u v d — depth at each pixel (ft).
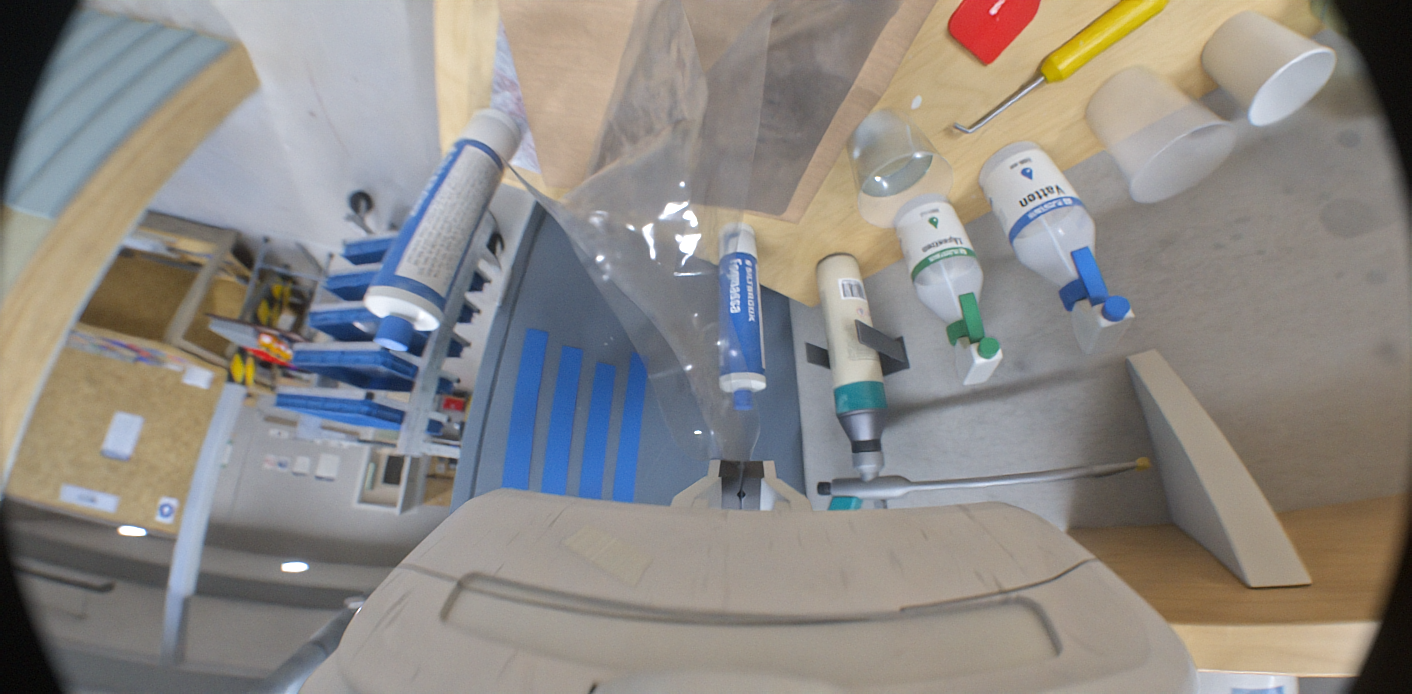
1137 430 0.626
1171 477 0.470
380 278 0.532
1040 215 0.723
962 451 1.070
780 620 0.200
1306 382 0.293
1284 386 0.335
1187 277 0.549
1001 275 1.050
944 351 1.209
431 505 14.146
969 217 1.144
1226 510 0.253
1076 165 0.827
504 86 0.720
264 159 2.855
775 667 0.167
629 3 0.550
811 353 1.372
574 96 0.764
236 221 3.689
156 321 3.383
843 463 1.518
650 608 0.209
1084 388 0.769
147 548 5.168
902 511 0.293
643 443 1.242
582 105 0.791
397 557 12.455
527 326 1.121
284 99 2.272
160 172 1.305
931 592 0.198
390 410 3.082
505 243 5.311
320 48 1.962
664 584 0.227
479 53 0.629
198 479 3.425
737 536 0.277
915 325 1.342
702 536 0.279
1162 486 0.544
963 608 0.184
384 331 0.541
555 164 0.973
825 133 0.866
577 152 0.937
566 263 1.286
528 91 0.734
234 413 4.240
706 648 0.182
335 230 4.447
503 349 1.054
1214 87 0.422
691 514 0.310
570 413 1.116
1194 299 0.532
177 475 3.208
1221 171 0.455
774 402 1.725
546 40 0.612
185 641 2.478
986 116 0.750
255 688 2.366
